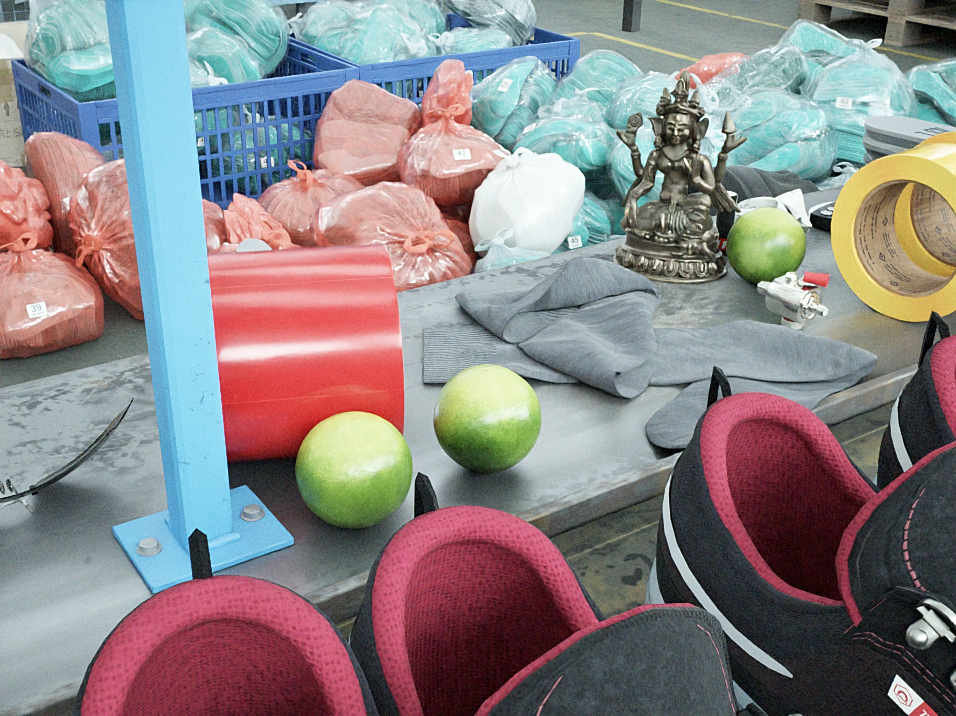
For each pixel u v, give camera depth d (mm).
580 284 780
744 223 818
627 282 787
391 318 561
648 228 842
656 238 839
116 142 2928
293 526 559
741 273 828
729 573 389
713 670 278
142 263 479
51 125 3090
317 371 554
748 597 382
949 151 755
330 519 539
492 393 575
